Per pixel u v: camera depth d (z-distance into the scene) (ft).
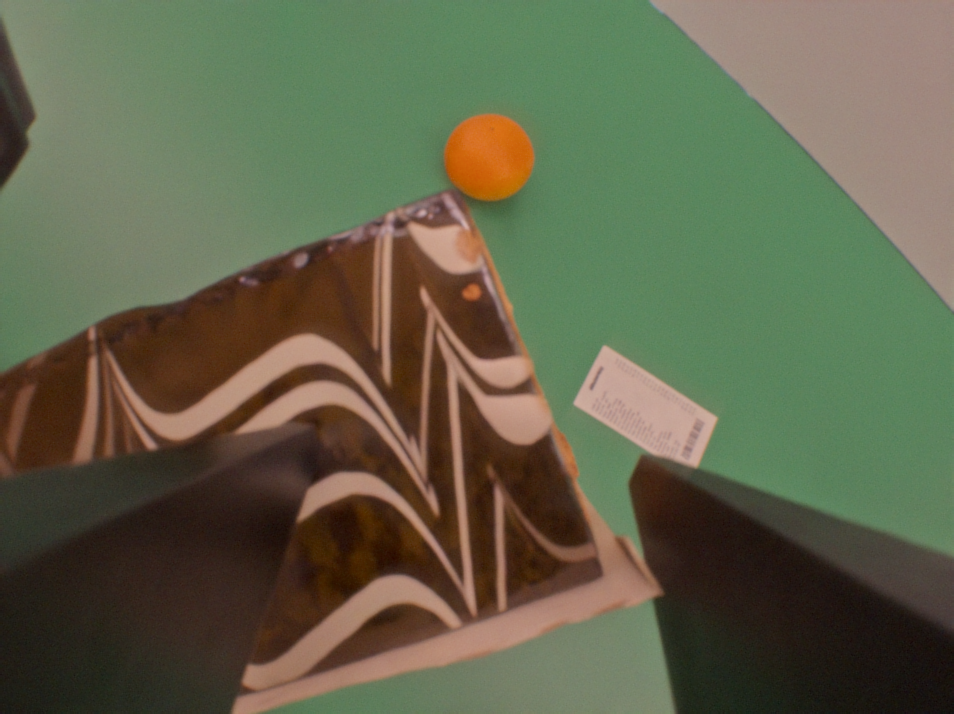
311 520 0.391
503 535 0.382
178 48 1.589
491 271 0.428
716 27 1.903
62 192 1.414
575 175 1.738
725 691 0.228
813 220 1.895
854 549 0.187
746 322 1.725
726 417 1.626
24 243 1.361
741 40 1.868
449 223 0.398
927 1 1.366
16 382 0.414
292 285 0.403
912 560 0.176
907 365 1.821
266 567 0.301
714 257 1.764
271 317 0.402
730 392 1.650
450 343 0.393
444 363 0.392
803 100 1.851
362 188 1.586
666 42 1.977
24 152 0.221
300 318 0.401
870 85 1.645
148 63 1.558
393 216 0.402
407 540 0.386
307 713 1.225
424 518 0.386
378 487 0.390
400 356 0.394
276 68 1.634
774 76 1.871
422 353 0.393
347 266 0.401
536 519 0.381
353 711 1.245
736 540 0.237
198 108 1.552
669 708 1.381
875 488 1.670
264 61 1.632
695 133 1.885
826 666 0.167
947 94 1.488
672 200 1.789
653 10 2.010
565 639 1.379
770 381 1.688
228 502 0.243
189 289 1.418
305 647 0.386
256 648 0.389
